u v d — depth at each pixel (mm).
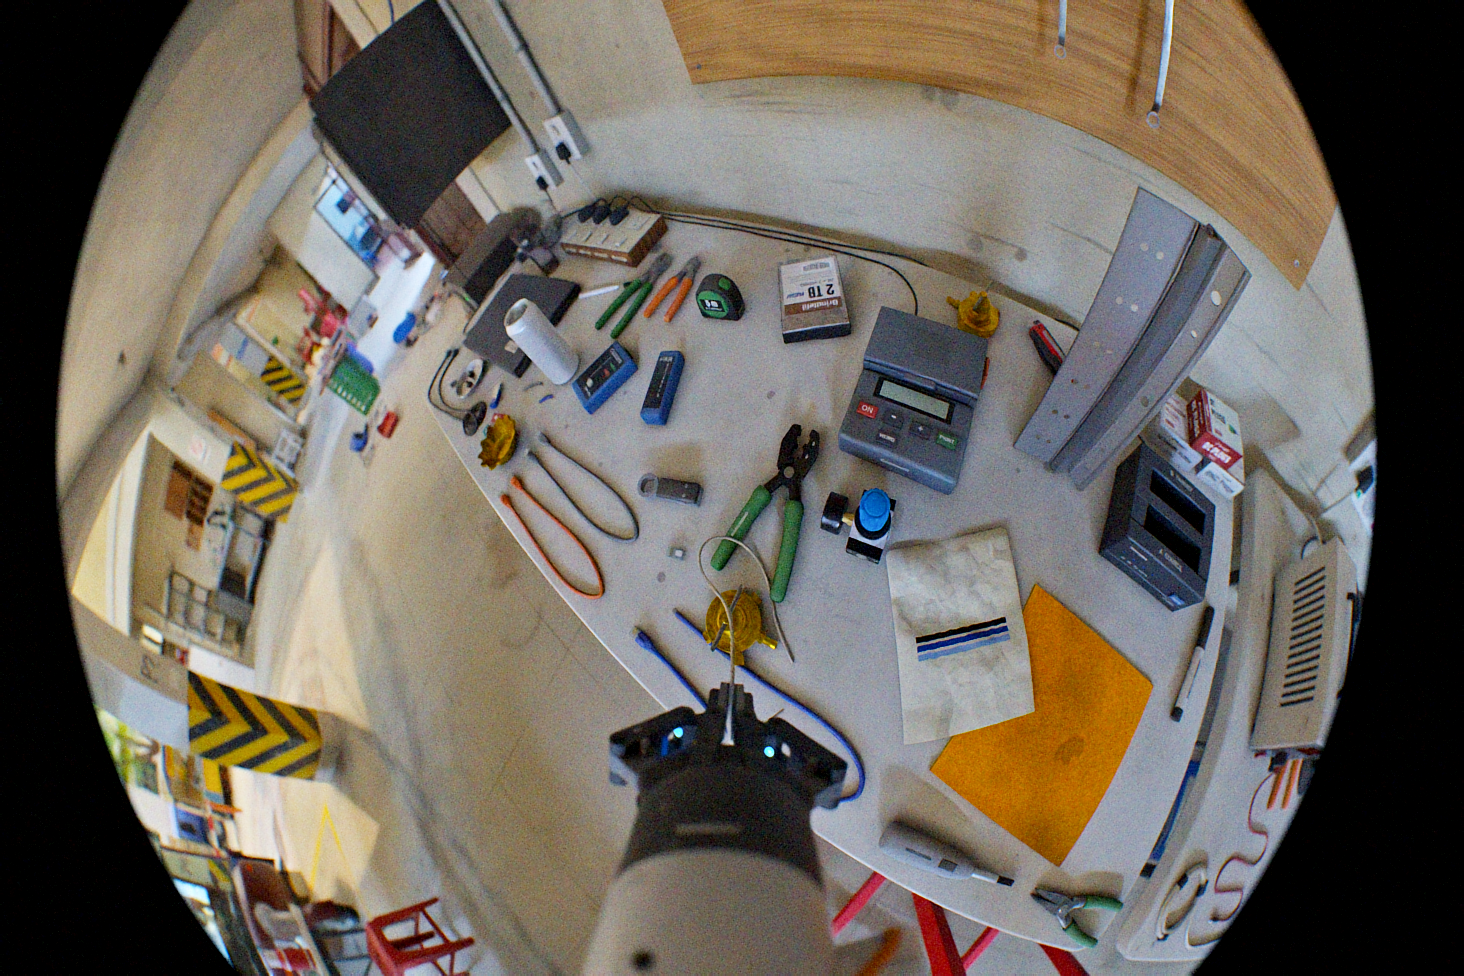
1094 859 160
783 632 408
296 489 2866
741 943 52
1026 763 255
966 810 261
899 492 427
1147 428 321
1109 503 319
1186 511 231
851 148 509
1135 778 179
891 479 437
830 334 538
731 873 74
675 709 204
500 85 771
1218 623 181
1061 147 284
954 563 370
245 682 2222
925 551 387
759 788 113
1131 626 256
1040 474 370
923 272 541
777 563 428
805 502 461
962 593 354
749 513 458
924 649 345
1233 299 85
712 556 458
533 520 588
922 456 393
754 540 463
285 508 2736
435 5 516
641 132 728
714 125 620
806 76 445
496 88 760
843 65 386
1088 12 126
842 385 508
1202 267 102
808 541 441
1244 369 193
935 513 403
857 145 498
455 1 511
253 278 4315
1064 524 338
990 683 305
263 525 3317
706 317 639
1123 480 296
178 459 1801
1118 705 228
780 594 411
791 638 402
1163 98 120
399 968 411
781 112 525
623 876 81
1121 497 289
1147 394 205
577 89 689
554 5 489
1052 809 217
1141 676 225
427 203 821
